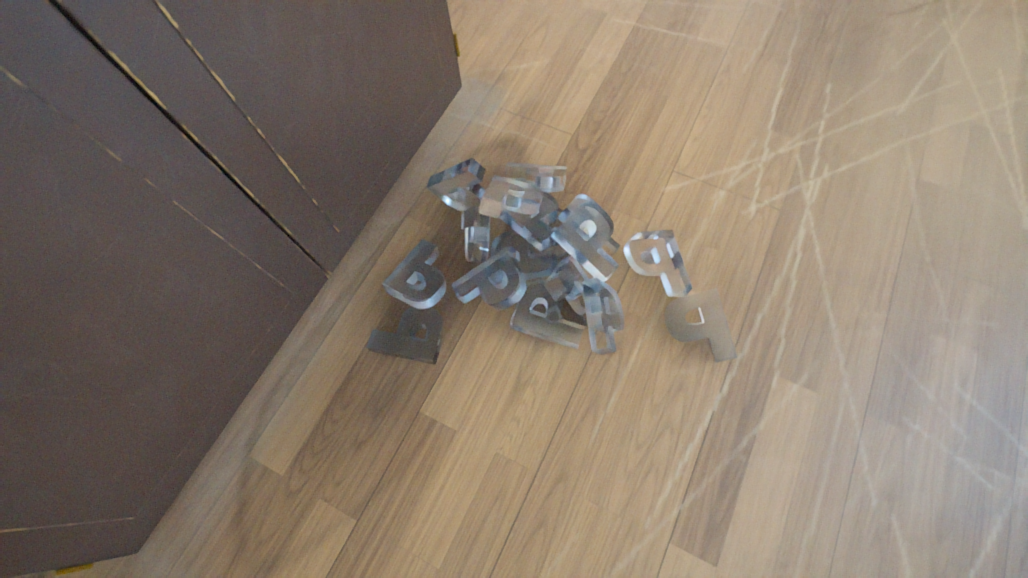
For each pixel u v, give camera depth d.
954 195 0.811
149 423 0.523
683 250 0.791
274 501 0.667
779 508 0.639
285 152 0.541
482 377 0.723
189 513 0.665
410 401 0.713
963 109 0.879
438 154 0.886
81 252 0.386
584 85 0.936
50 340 0.392
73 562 0.511
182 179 0.444
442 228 0.825
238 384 0.640
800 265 0.773
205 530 0.656
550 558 0.627
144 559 0.645
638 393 0.705
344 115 0.606
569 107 0.916
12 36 0.300
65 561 0.501
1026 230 0.781
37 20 0.307
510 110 0.919
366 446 0.690
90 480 0.484
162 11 0.370
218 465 0.688
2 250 0.337
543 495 0.657
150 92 0.388
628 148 0.874
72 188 0.361
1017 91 0.890
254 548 0.645
